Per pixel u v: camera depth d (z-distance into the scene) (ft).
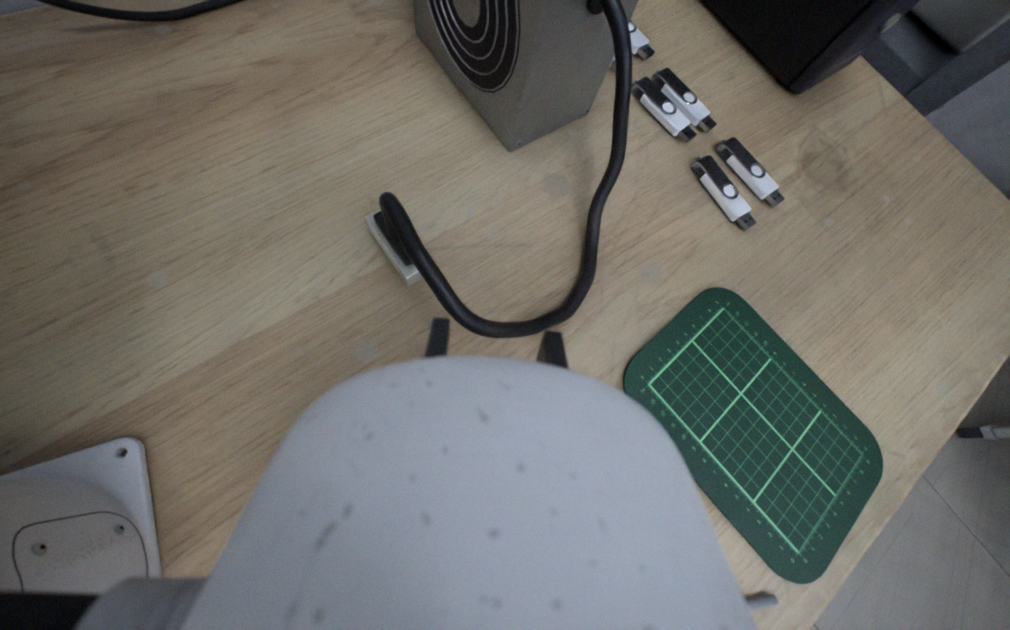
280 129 0.921
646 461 0.179
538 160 1.020
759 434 0.881
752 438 0.875
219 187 0.853
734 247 1.042
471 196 0.953
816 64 1.163
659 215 1.032
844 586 3.426
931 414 0.987
